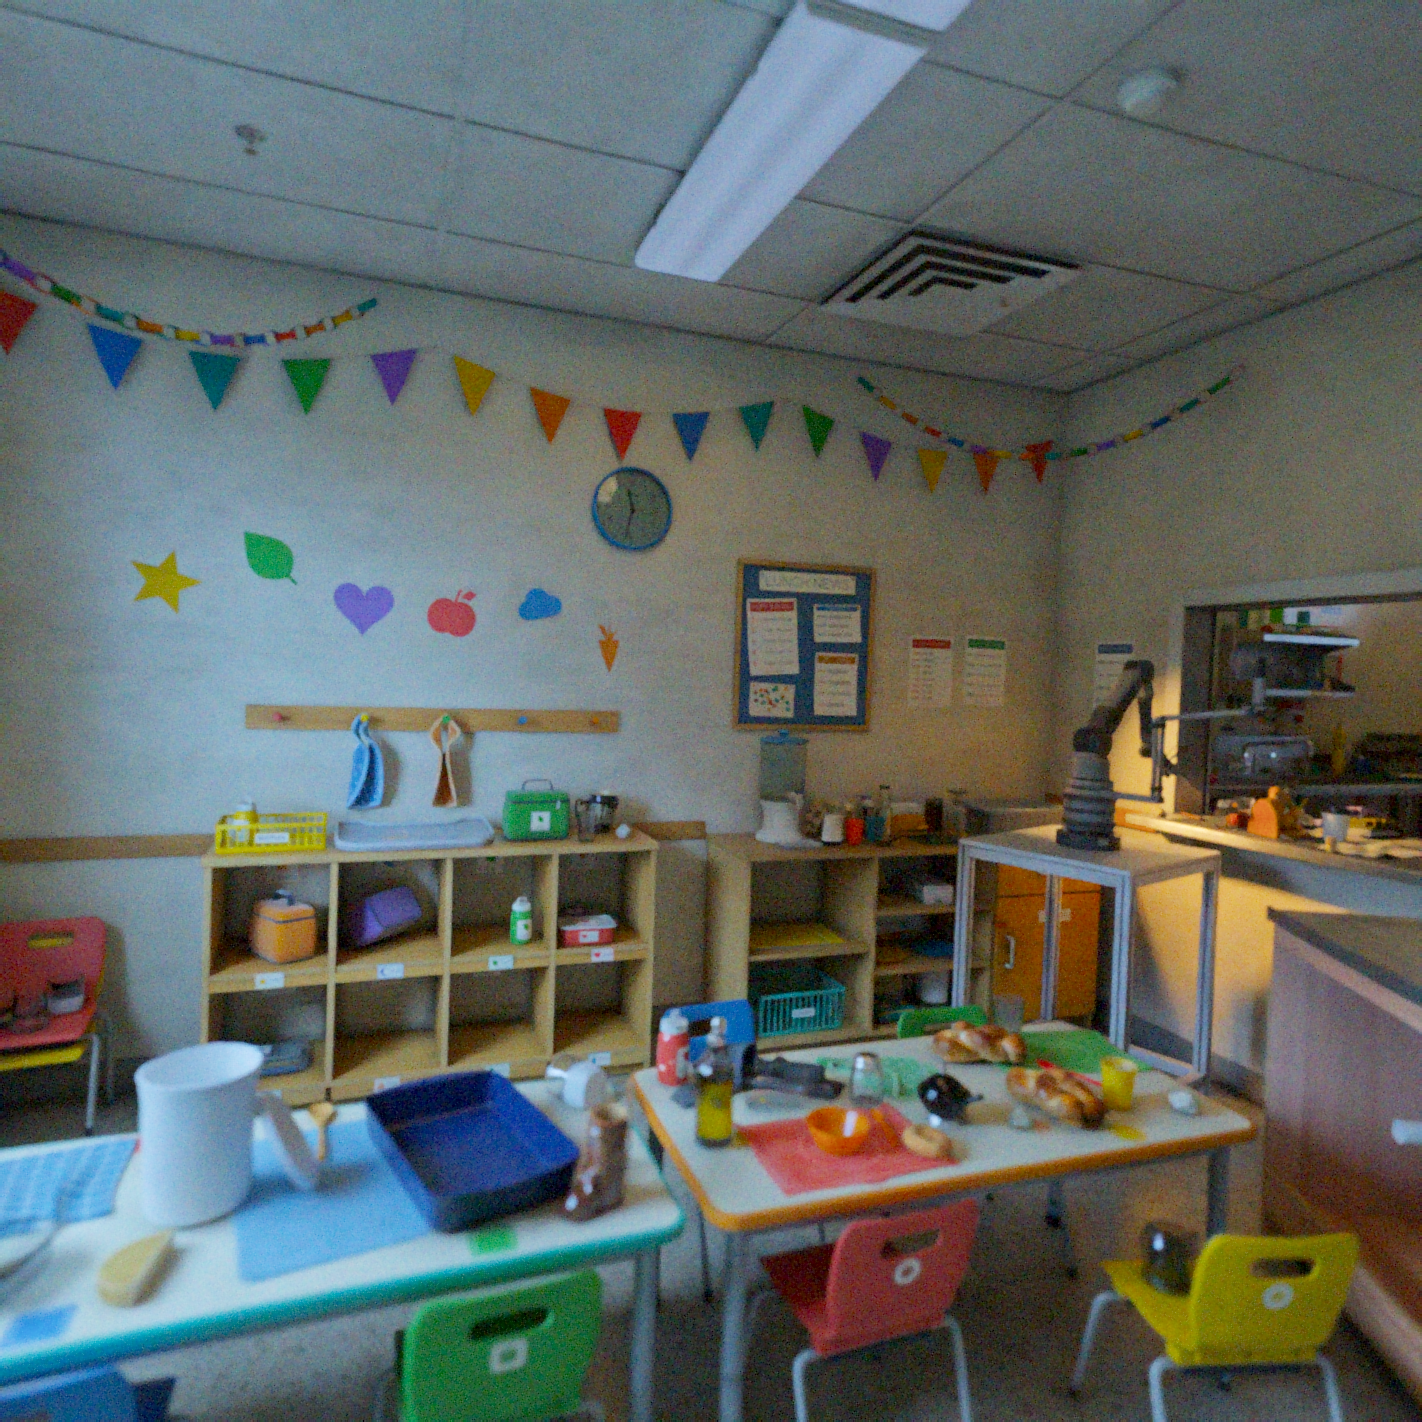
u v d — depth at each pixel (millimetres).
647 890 3278
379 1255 1446
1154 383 3728
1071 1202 2583
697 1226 2168
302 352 3131
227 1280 1383
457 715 3337
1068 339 3529
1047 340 3545
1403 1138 1856
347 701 3228
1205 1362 1638
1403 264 2850
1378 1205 2374
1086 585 4048
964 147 2290
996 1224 2464
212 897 2819
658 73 2048
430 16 1903
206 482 3055
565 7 1860
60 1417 1181
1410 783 5173
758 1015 3614
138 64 2107
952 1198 1777
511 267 3057
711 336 3593
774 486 3727
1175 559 3610
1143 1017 3718
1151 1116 1997
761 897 3776
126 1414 1215
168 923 3079
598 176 2476
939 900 3640
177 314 3007
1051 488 4178
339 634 3209
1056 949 3549
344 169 2498
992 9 1826
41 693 2932
